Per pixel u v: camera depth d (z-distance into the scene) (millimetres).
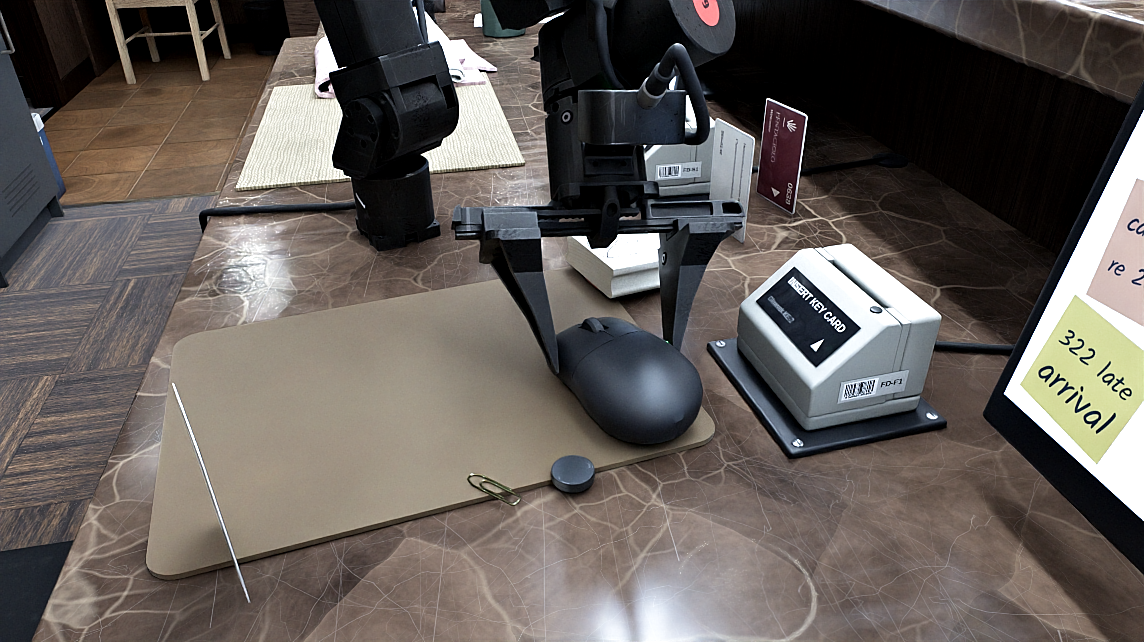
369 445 431
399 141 570
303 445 432
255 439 437
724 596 349
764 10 1058
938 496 398
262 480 410
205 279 600
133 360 2109
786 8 997
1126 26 397
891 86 800
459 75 997
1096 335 330
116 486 413
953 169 722
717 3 434
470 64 1082
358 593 353
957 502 394
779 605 344
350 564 367
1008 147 652
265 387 477
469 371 488
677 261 464
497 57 1145
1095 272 331
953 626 334
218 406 462
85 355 2133
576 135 452
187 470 417
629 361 427
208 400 467
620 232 475
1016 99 637
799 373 427
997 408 382
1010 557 365
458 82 1011
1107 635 329
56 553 1545
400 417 451
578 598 349
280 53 1185
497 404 460
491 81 1041
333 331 528
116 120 3835
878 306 421
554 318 538
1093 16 415
